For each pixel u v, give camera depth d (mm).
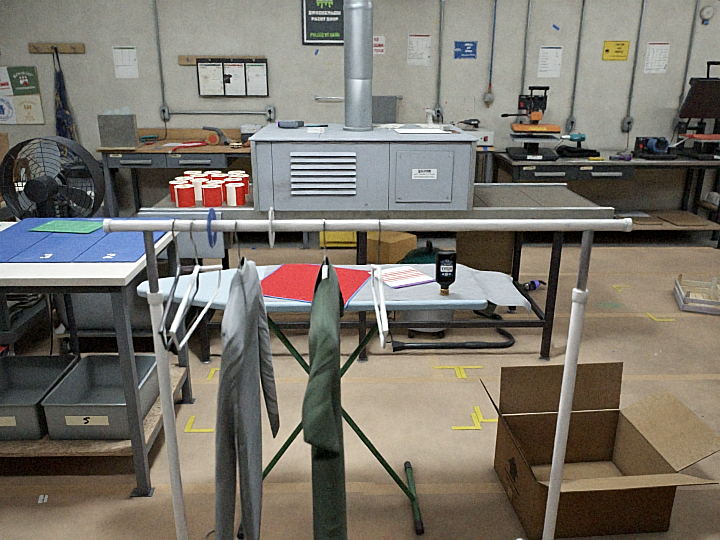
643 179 5998
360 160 2933
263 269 2112
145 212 3020
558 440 1488
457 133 3139
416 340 3604
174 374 2783
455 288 1934
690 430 2163
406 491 2222
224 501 1181
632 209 6095
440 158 2933
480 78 5651
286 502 2256
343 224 1296
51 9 5378
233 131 5741
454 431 2701
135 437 2203
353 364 3309
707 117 5478
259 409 1543
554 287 3219
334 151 2916
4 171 2834
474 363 3325
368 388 3061
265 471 2241
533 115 5154
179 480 1503
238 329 1194
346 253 5292
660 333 3712
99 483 2355
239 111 5699
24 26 5418
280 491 2313
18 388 2648
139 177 5880
